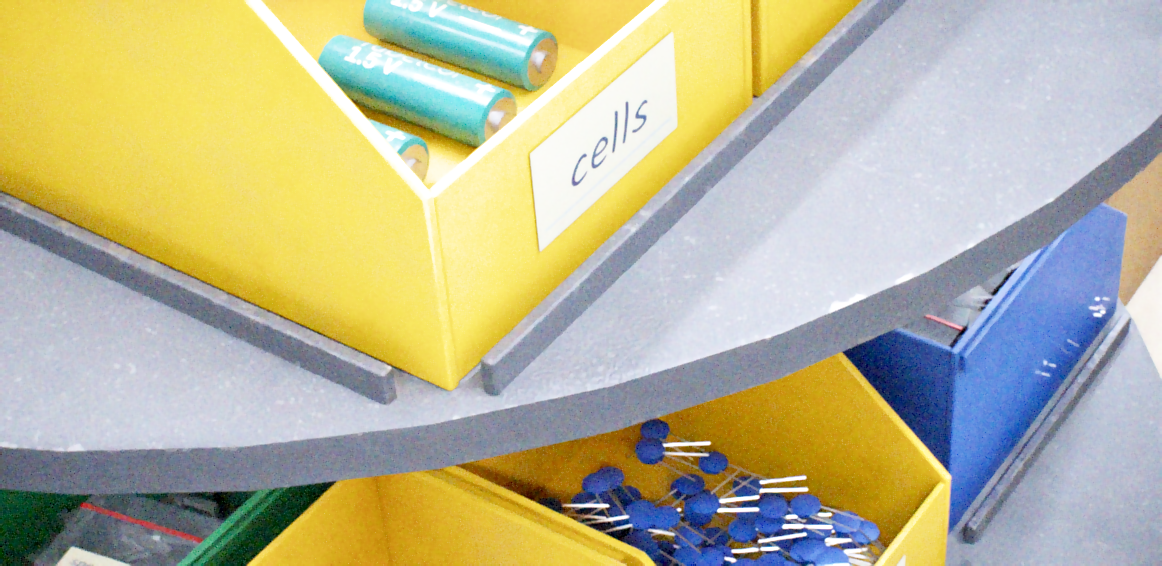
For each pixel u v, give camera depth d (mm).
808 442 716
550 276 432
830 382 693
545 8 501
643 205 455
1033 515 736
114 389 422
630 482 758
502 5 509
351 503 658
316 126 392
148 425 413
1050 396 779
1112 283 800
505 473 732
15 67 444
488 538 646
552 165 418
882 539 722
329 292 420
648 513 705
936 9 511
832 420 703
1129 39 496
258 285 434
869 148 468
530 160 411
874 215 450
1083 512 735
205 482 416
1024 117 474
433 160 471
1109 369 791
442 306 402
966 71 490
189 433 412
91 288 448
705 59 457
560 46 503
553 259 431
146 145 430
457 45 490
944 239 442
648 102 442
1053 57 492
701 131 466
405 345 415
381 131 456
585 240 439
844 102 483
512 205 411
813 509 702
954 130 472
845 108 481
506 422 416
